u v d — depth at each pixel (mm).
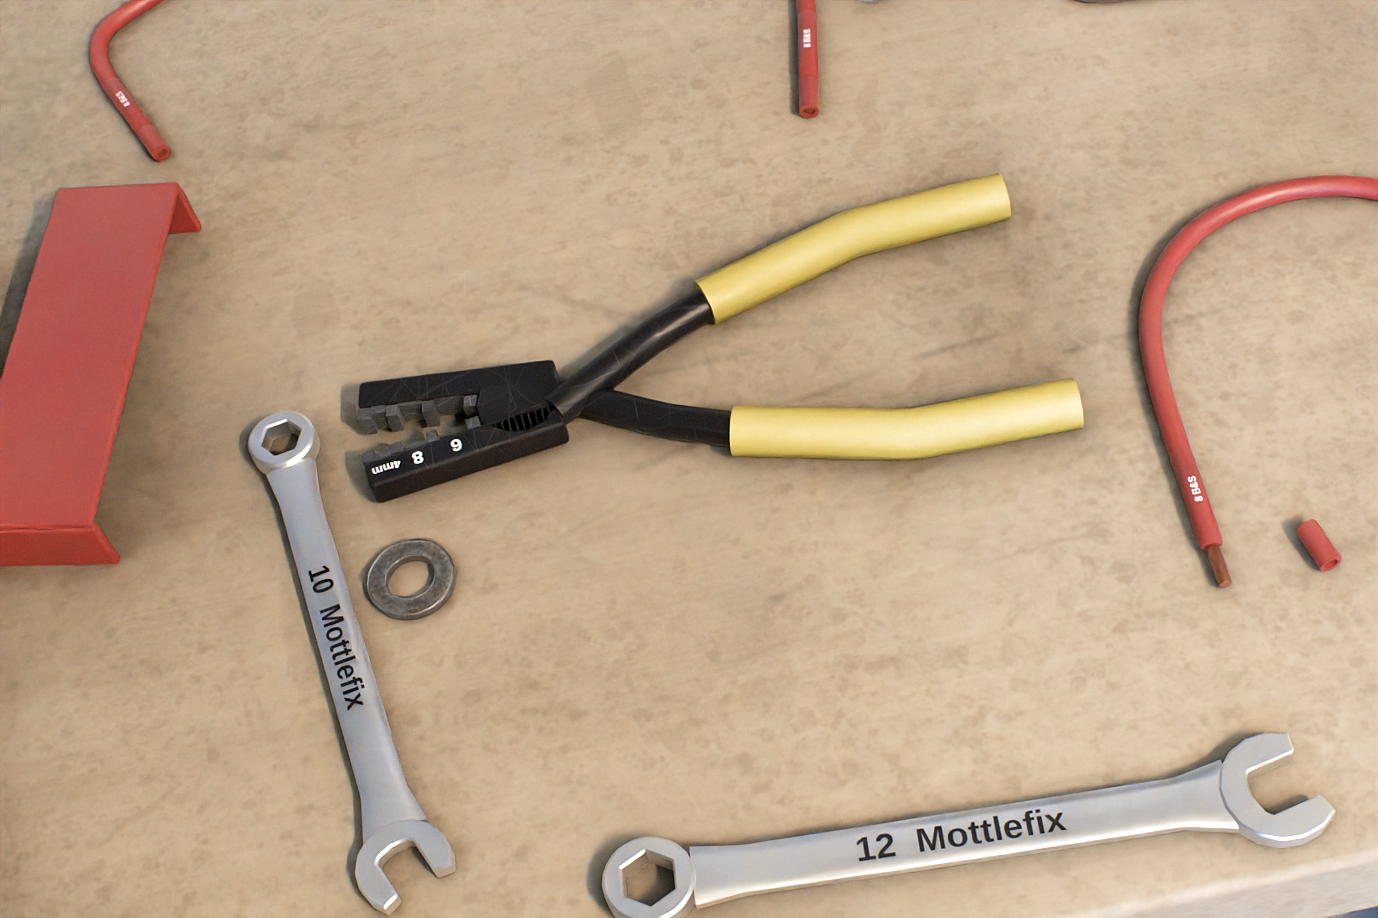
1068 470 544
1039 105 618
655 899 491
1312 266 571
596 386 566
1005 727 504
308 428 576
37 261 607
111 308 592
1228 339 561
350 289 613
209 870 511
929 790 498
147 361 608
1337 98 604
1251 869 475
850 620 527
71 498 555
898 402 563
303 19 684
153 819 521
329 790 519
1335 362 552
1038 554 531
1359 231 575
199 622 553
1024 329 572
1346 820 479
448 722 526
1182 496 532
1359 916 594
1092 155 604
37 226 646
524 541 554
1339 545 520
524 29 666
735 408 554
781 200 610
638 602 539
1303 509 527
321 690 536
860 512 545
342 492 571
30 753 537
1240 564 521
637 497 557
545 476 565
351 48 672
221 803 521
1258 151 597
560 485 563
